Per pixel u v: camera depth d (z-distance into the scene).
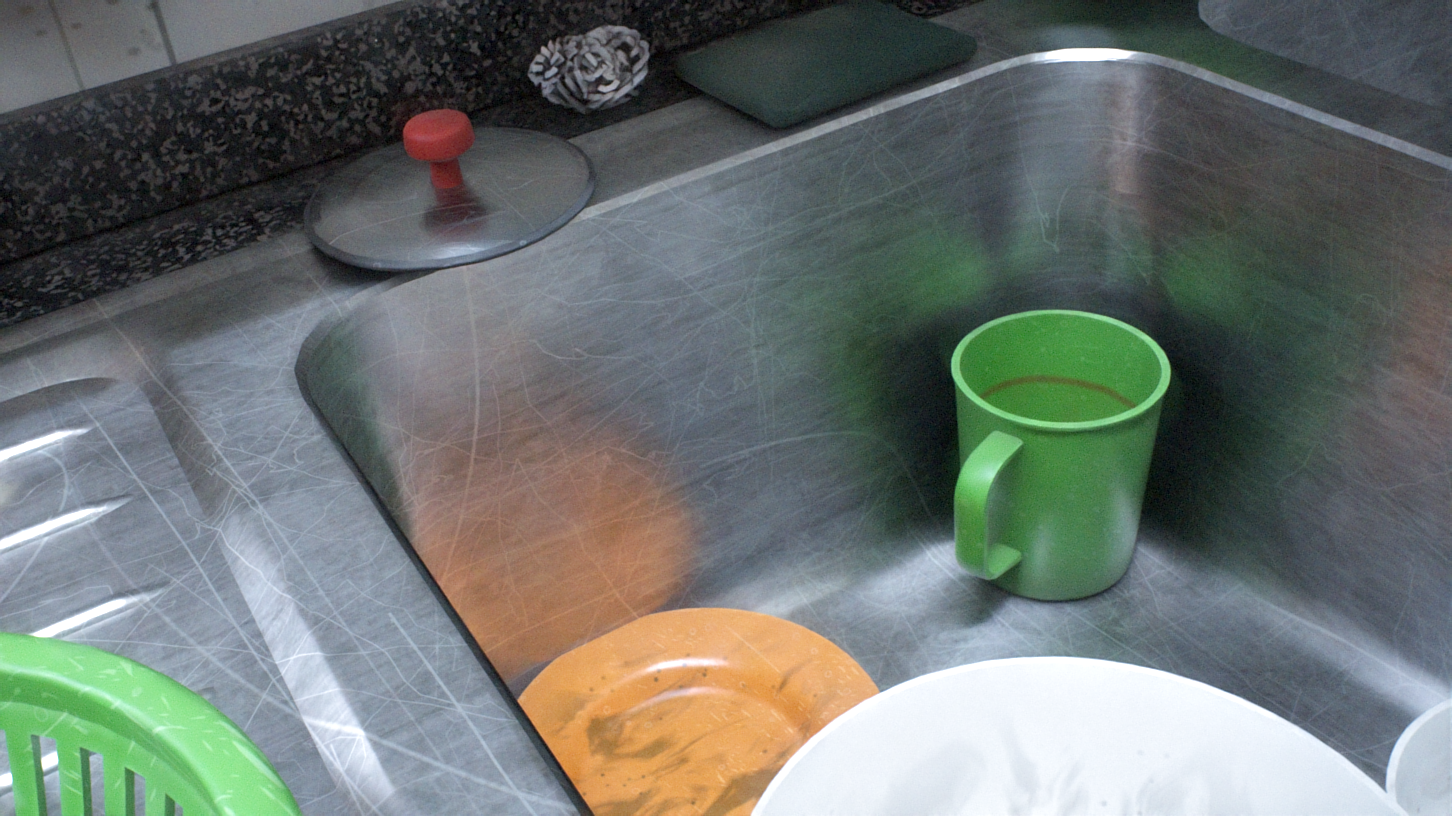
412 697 0.321
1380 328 0.512
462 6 0.575
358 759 0.311
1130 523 0.596
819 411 0.606
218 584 0.372
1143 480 0.587
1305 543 0.576
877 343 0.606
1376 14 0.675
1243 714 0.427
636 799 0.543
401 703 0.320
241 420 0.423
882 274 0.591
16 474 0.425
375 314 0.483
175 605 0.367
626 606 0.597
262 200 0.555
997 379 0.628
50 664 0.252
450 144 0.493
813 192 0.555
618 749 0.565
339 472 0.396
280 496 0.389
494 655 0.572
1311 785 0.414
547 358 0.527
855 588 0.630
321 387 0.460
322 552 0.367
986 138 0.587
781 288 0.567
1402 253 0.494
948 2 0.645
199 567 0.379
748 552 0.619
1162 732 0.445
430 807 0.295
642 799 0.543
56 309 0.500
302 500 0.387
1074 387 0.630
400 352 0.495
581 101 0.577
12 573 0.386
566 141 0.539
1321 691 0.555
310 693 0.331
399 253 0.477
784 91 0.553
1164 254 0.594
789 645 0.581
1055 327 0.618
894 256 0.590
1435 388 0.500
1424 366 0.501
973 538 0.563
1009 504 0.586
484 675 0.324
